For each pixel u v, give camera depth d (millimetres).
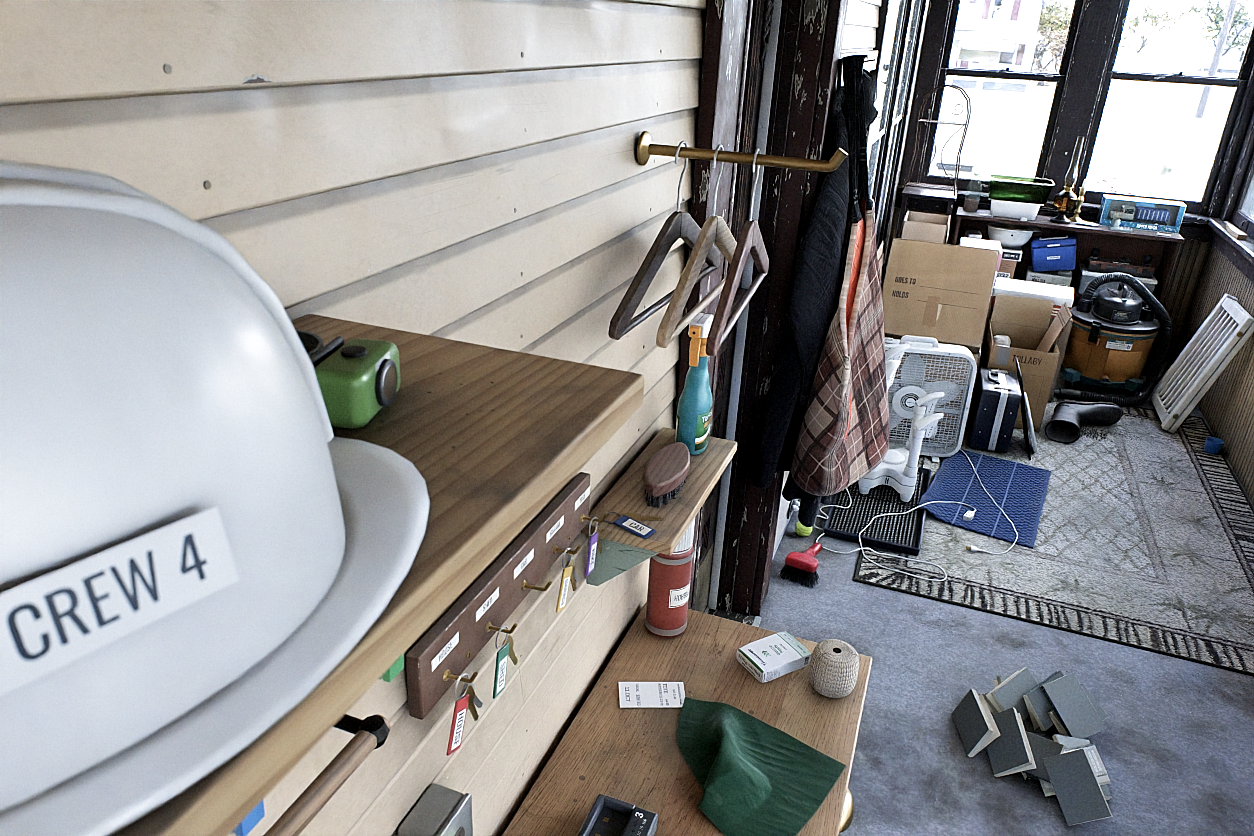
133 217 260
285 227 587
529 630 1132
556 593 1202
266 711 257
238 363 260
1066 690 2549
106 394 221
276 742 260
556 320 1020
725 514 2876
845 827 1361
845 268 2447
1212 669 2879
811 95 2330
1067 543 3551
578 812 1190
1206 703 2728
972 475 4053
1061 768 2317
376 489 372
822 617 3035
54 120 427
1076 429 4524
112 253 238
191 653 243
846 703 1408
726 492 2845
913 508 3669
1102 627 3049
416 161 702
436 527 364
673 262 1430
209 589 236
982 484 3975
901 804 2314
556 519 1091
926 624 3027
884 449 2690
